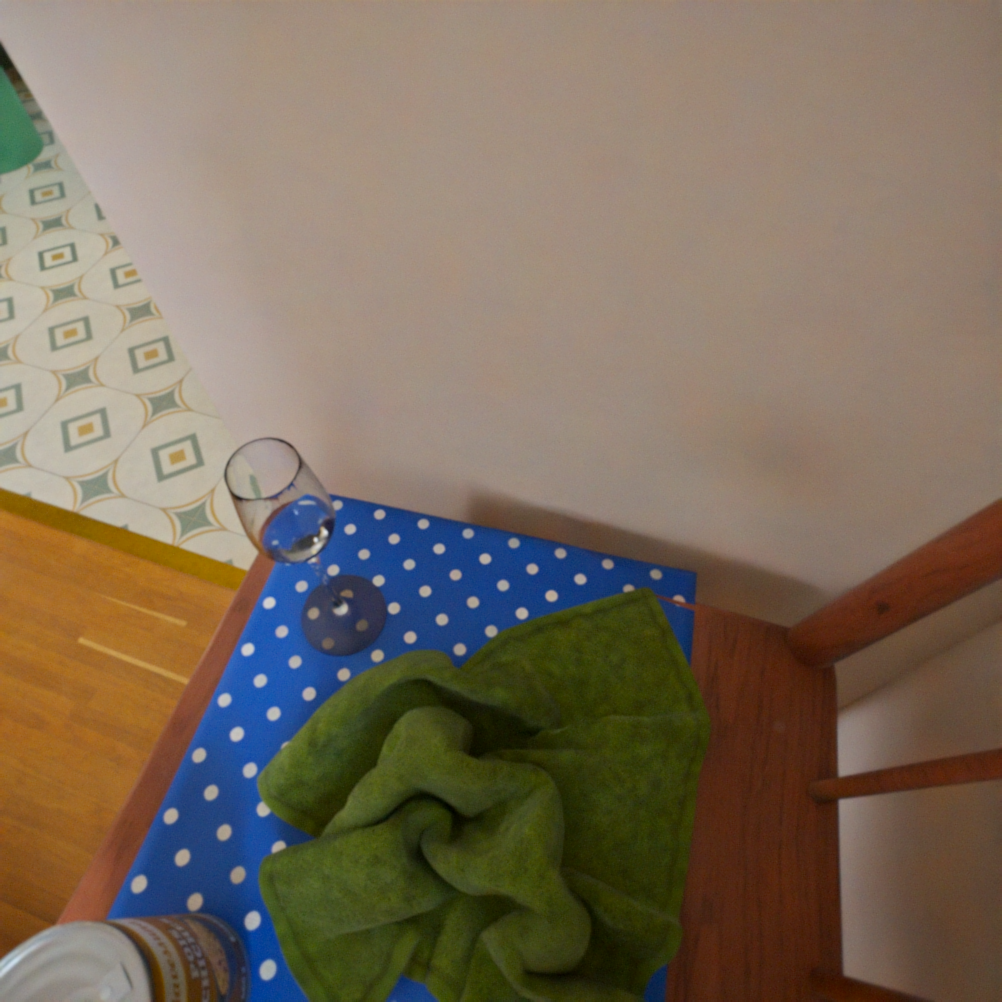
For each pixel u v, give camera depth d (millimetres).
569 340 346
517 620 430
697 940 330
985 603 409
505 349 368
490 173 280
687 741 368
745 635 422
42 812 785
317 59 264
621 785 354
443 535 468
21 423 1138
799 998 317
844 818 548
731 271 280
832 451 346
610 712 392
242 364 473
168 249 394
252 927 337
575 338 343
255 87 284
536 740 373
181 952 271
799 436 346
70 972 243
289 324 415
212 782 377
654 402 362
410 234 323
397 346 398
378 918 316
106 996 237
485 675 396
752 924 334
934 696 467
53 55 306
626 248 288
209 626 917
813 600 474
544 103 248
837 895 341
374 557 459
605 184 267
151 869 352
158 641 906
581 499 469
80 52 300
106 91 313
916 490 349
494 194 288
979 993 356
